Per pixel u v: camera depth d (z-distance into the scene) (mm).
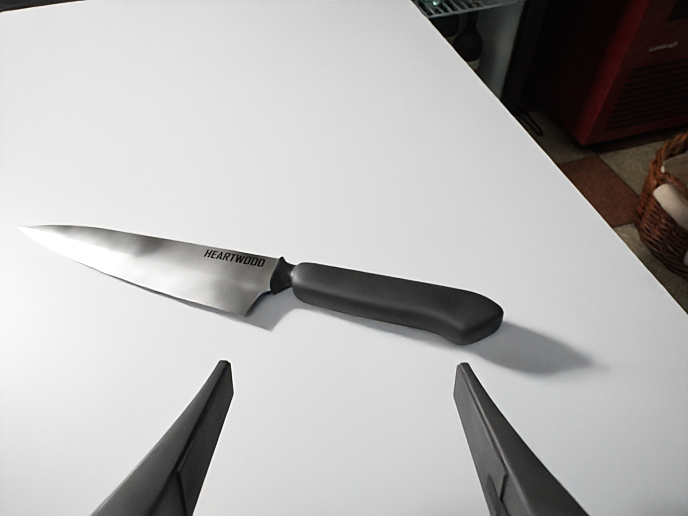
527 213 300
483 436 139
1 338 254
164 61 455
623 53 1193
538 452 204
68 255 289
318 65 437
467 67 424
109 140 372
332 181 328
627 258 273
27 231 306
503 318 249
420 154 344
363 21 496
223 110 394
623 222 1285
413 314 230
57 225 305
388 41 463
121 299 268
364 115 380
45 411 226
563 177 321
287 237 295
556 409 216
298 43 468
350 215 305
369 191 320
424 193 316
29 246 299
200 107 398
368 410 220
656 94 1336
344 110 386
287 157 348
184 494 124
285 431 215
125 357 243
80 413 225
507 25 1171
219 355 242
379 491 197
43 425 221
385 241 289
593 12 1258
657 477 196
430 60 435
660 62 1244
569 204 304
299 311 258
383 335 246
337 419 218
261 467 205
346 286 241
